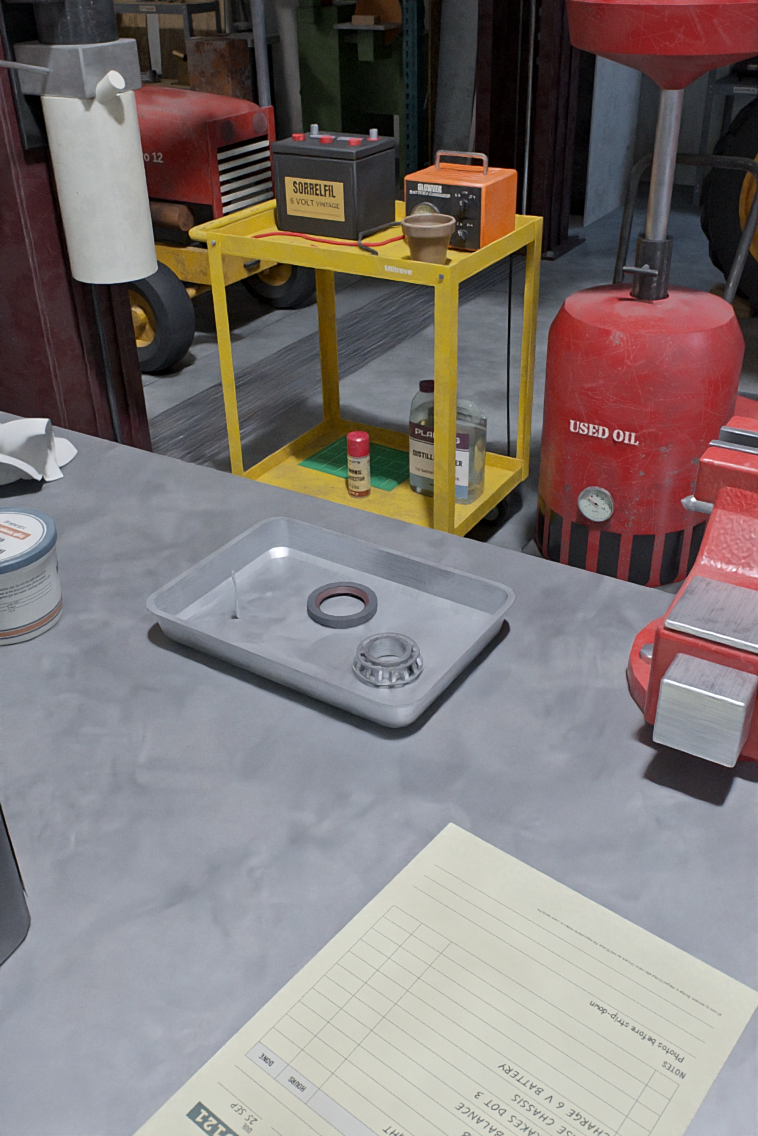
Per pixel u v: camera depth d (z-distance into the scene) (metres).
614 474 2.150
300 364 3.876
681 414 2.068
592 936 0.627
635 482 2.143
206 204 3.923
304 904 0.653
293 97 7.388
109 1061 0.566
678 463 2.127
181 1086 0.553
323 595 0.934
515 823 0.707
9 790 0.745
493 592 0.897
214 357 3.973
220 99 3.689
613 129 5.485
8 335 2.608
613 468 2.144
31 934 0.638
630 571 2.255
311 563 0.992
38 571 0.878
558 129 4.773
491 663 0.859
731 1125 0.528
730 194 3.970
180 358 3.805
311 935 0.633
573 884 0.662
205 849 0.694
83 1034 0.580
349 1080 0.553
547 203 4.909
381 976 0.607
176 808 0.726
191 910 0.651
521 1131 0.528
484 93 4.809
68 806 0.730
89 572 0.994
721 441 0.798
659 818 0.708
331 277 2.822
